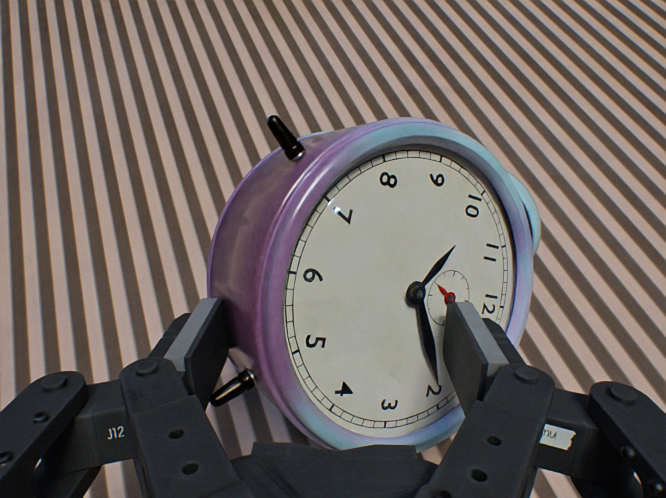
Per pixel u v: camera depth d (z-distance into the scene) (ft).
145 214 0.976
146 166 1.044
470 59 1.172
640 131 1.025
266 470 0.264
